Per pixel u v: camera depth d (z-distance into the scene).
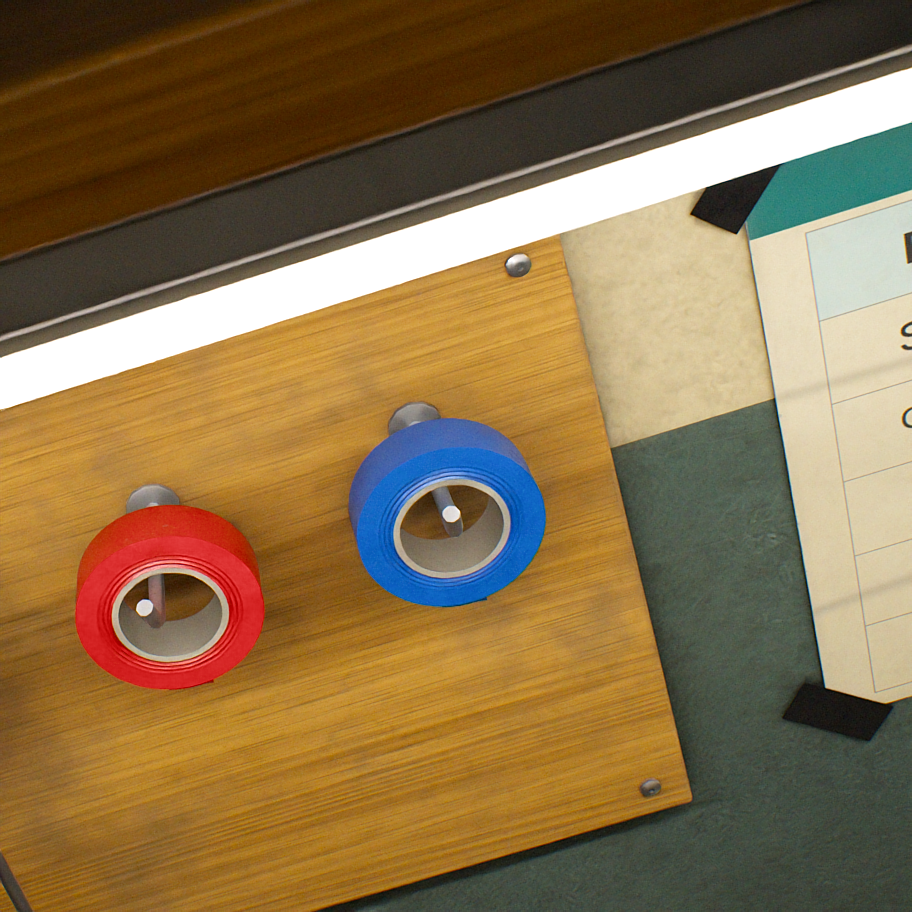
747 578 0.521
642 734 0.532
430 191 0.173
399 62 0.159
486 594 0.447
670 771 0.541
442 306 0.449
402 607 0.498
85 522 0.472
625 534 0.493
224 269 0.180
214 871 0.544
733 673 0.540
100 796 0.523
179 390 0.454
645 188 0.178
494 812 0.543
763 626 0.531
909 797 0.575
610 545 0.494
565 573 0.498
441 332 0.453
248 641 0.447
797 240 0.462
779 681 0.543
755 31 0.168
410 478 0.426
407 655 0.507
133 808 0.527
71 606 0.486
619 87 0.169
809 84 0.175
